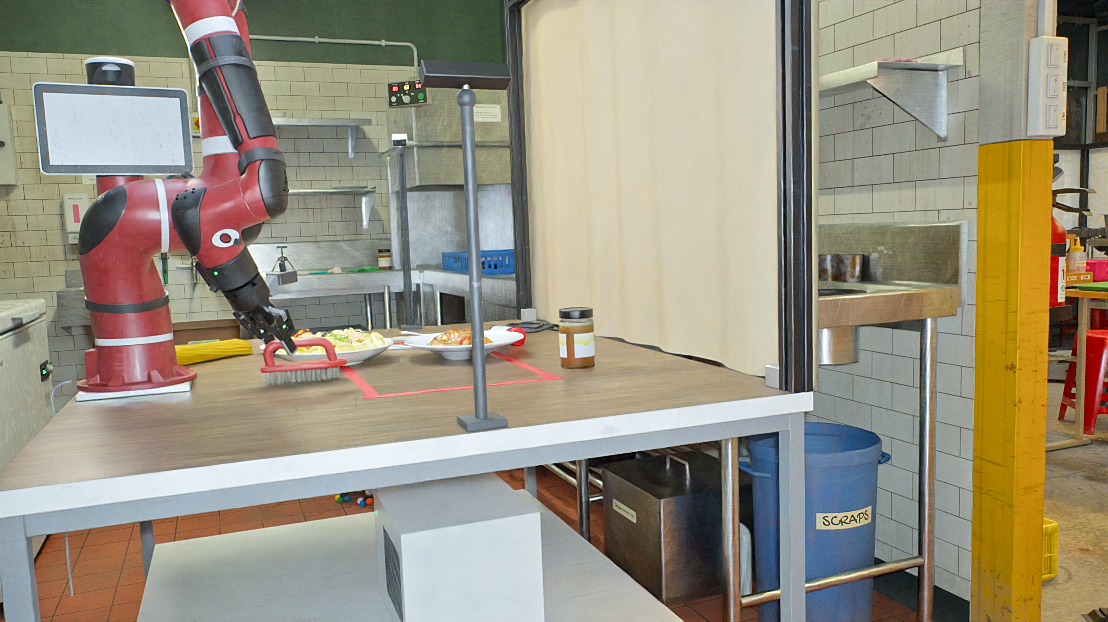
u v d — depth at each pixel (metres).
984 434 2.026
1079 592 2.355
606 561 2.114
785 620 1.438
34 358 3.013
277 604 1.934
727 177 1.597
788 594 1.425
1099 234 5.222
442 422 1.258
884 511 2.356
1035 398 1.959
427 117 4.202
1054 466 3.527
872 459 2.055
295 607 1.915
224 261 1.496
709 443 3.185
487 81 1.177
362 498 3.369
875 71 1.911
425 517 1.738
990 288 1.980
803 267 1.364
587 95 2.170
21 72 4.133
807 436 2.332
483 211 5.026
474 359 1.211
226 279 1.513
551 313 2.539
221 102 1.438
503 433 1.199
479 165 4.322
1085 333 3.771
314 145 4.673
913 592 2.276
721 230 1.655
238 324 4.228
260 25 4.518
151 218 1.513
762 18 1.472
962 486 2.098
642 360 1.770
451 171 4.271
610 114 2.095
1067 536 2.763
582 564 2.100
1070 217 6.340
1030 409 1.956
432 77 1.143
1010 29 1.881
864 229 2.306
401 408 1.370
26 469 1.077
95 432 1.276
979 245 1.999
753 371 1.555
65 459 1.120
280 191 1.467
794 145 1.332
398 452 1.147
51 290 4.261
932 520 2.096
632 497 2.453
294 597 1.969
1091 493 3.174
